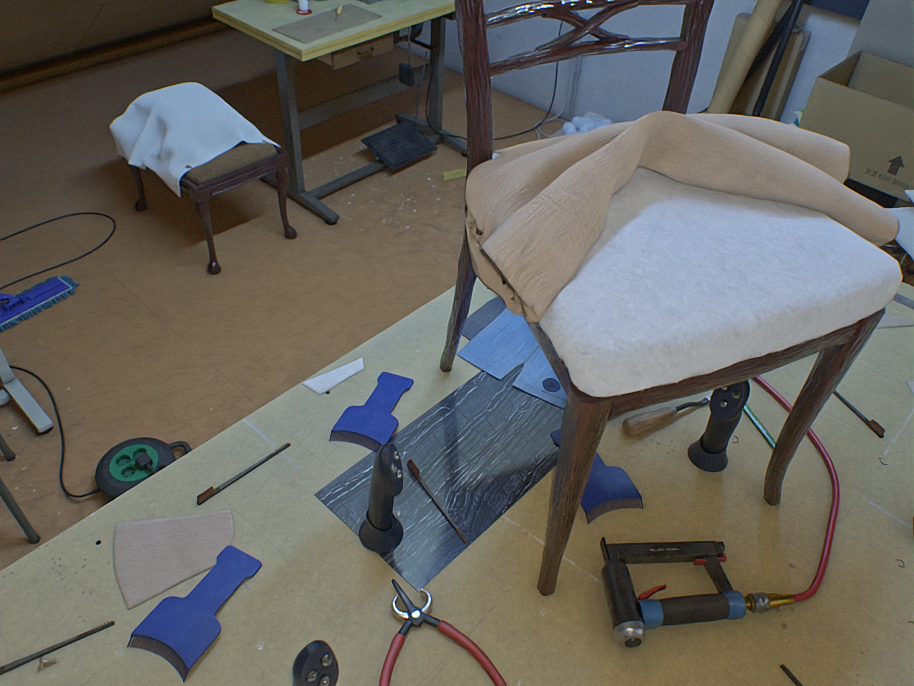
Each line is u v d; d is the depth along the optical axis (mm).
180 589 1070
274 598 1066
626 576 1069
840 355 995
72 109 3832
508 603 1075
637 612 1030
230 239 3062
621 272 857
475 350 1455
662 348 792
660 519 1191
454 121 3909
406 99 4075
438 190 3406
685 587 1105
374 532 1111
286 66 2852
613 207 949
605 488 1213
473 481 1228
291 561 1110
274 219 3181
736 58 2843
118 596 1058
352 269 2950
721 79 2912
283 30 2680
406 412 1335
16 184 3297
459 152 3671
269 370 2524
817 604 1094
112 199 3241
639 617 1023
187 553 1110
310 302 2792
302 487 1207
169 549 1114
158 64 4274
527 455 1272
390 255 3028
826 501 1230
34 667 980
